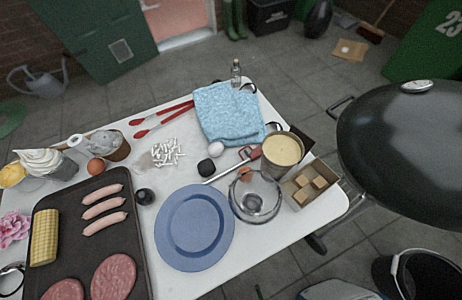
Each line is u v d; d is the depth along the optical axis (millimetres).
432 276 812
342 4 2288
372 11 2028
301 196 419
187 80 1797
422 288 848
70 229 436
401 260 763
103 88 1822
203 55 1998
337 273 928
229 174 485
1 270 377
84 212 455
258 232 408
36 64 1711
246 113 561
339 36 2009
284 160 353
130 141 564
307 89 1620
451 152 363
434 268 794
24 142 1525
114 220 420
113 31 1609
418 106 420
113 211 452
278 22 2030
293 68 1781
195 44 2123
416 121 405
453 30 1138
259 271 955
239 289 922
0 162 1435
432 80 472
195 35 2218
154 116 600
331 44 1942
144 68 1948
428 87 429
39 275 391
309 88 1625
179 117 602
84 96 1778
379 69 1690
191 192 449
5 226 418
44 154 435
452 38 1155
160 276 377
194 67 1898
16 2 1365
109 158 493
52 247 393
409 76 1451
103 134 456
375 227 1023
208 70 1856
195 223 420
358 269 931
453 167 359
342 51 1840
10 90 1785
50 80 1704
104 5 1466
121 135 501
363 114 492
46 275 390
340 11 2288
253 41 2073
